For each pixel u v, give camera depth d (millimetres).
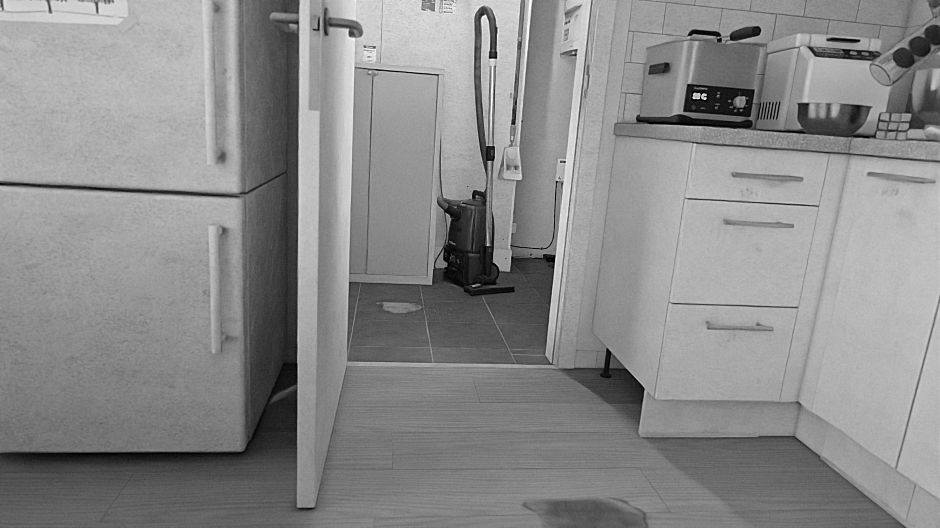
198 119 1316
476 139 3528
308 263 1244
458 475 1558
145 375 1435
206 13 1215
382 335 2503
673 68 1779
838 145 1571
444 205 3240
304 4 1129
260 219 1591
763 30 2098
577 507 1460
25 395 1411
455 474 1561
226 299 1417
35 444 1441
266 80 1597
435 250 3642
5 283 1347
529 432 1802
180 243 1374
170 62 1283
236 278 1408
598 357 2310
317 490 1414
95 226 1342
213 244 1324
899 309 1448
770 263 1669
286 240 2022
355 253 3222
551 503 1469
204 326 1425
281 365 2021
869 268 1542
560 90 3932
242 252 1407
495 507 1439
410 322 2686
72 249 1347
